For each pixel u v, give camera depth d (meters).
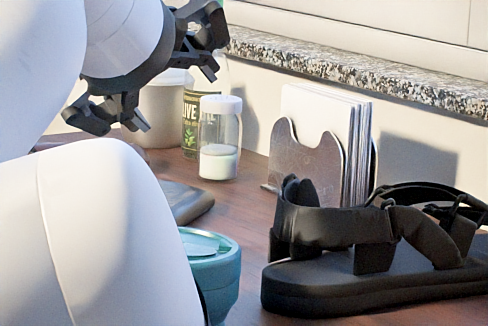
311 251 1.140
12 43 0.623
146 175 0.508
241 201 1.425
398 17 1.576
